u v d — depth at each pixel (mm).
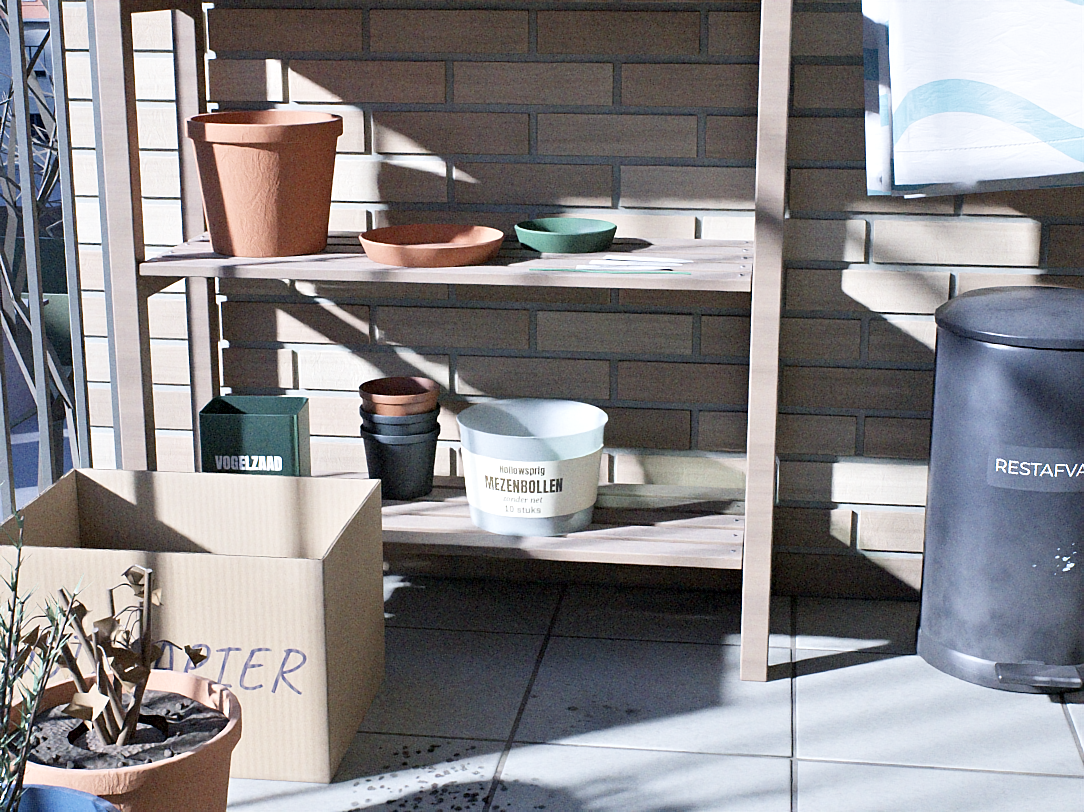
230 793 1736
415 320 2253
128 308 1992
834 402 2204
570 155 2172
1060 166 1818
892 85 1863
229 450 2084
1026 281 2133
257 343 2296
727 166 2152
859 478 2223
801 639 2126
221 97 2213
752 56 2115
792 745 1846
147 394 2027
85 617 1497
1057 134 1819
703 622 2181
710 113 2139
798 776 1776
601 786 1753
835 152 2125
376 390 2215
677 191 2163
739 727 1884
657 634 2142
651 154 2157
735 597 2266
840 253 2155
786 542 2258
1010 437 1908
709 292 2190
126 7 1920
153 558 1716
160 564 1717
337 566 1755
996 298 1976
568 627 2162
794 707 1939
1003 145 1851
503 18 2139
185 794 1434
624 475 2265
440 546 2016
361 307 2258
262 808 1706
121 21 1910
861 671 2033
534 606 2232
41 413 2007
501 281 1927
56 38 2006
